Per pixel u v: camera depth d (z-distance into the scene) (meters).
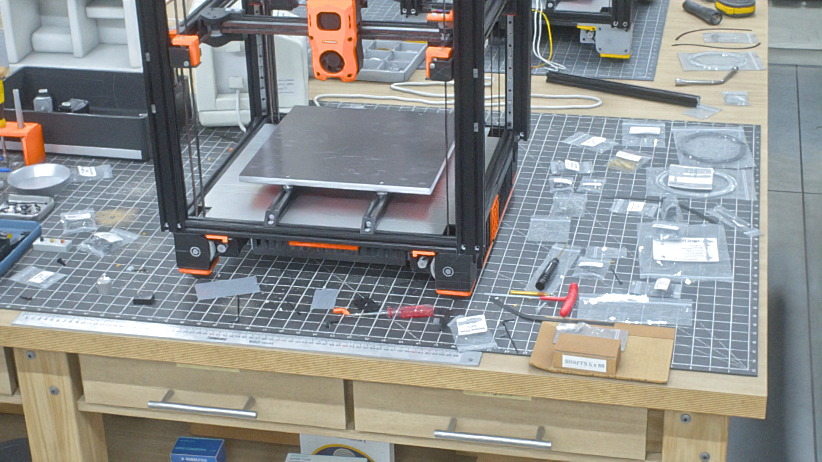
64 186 2.588
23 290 2.238
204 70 2.750
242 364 2.082
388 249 2.199
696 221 2.391
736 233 2.347
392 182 2.213
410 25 2.133
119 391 2.215
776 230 4.055
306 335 2.092
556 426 2.070
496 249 2.319
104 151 2.683
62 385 2.229
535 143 2.707
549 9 3.080
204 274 2.254
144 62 2.096
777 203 4.212
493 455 2.404
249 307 2.170
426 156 2.300
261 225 2.190
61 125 2.681
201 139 2.769
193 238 2.209
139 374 2.192
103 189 2.572
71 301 2.202
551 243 2.333
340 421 2.149
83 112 2.830
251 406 2.154
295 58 2.748
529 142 2.712
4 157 2.673
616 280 2.215
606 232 2.364
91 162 2.683
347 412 2.155
